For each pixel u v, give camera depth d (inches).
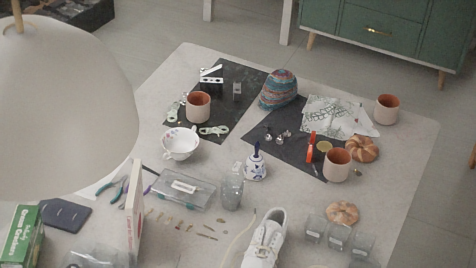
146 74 149.77
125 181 84.56
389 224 81.73
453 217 123.92
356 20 147.46
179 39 160.13
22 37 36.83
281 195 84.24
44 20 38.50
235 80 100.39
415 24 142.20
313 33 155.89
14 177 36.25
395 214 82.95
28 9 156.13
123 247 77.13
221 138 91.08
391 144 92.12
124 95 39.61
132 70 150.55
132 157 87.69
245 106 96.18
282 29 158.30
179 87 98.62
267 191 84.60
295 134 92.51
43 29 37.42
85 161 37.29
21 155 35.82
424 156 90.74
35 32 37.23
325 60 157.12
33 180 36.49
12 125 35.31
